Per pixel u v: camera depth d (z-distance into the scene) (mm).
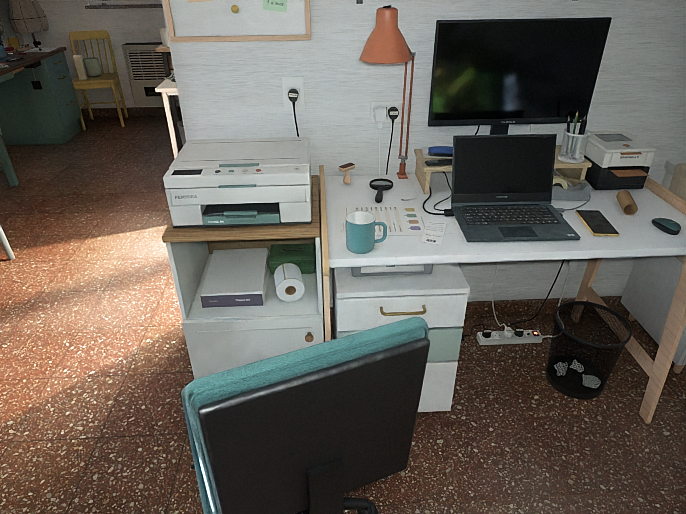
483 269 2172
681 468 1622
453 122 1657
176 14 1588
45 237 2997
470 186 1579
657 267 2018
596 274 2217
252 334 1701
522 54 1553
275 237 1508
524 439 1724
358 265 1363
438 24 1496
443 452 1683
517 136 1547
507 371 2004
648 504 1518
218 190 1463
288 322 1681
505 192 1586
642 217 1541
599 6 1646
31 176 3831
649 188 1716
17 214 3269
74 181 3738
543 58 1562
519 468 1628
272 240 2021
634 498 1535
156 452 1694
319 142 1839
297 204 1499
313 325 1693
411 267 1550
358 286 1480
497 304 2262
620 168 1678
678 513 1493
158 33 4852
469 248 1390
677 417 1799
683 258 1835
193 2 1573
